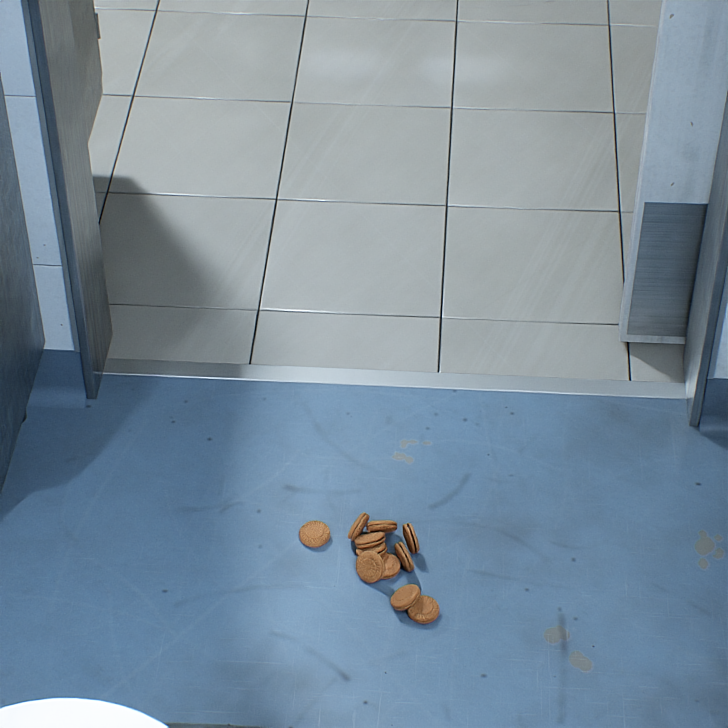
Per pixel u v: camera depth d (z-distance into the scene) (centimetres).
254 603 255.5
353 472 274.3
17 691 244.7
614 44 360.7
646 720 240.8
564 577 258.9
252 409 284.5
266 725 240.3
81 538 264.8
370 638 250.9
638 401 285.5
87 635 251.6
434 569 260.0
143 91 349.6
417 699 243.3
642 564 260.6
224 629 252.2
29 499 270.6
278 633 251.6
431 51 359.5
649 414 283.3
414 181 328.2
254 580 258.7
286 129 340.3
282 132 339.6
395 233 317.1
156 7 371.9
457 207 322.6
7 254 252.6
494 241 315.4
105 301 290.3
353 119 342.6
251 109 345.1
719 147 262.9
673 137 266.4
